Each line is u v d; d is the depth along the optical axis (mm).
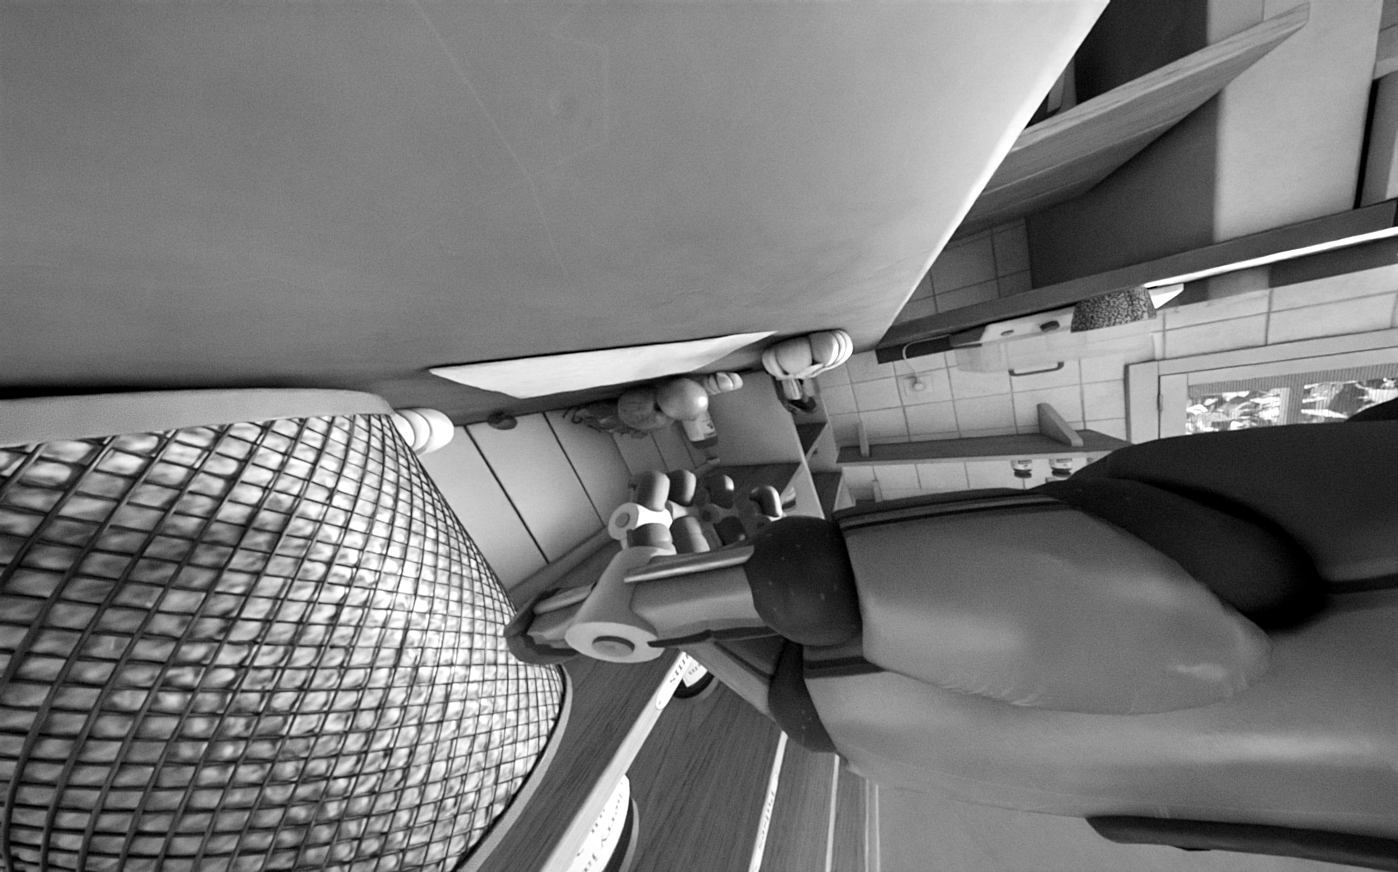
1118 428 801
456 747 65
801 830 417
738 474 694
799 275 62
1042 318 532
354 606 58
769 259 50
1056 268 657
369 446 68
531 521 392
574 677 241
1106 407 795
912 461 871
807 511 733
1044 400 844
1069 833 795
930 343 893
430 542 73
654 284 51
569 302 51
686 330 92
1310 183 327
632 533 54
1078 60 488
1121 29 414
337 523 59
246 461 51
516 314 51
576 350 88
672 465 665
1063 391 820
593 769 176
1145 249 454
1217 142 343
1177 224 403
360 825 54
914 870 788
